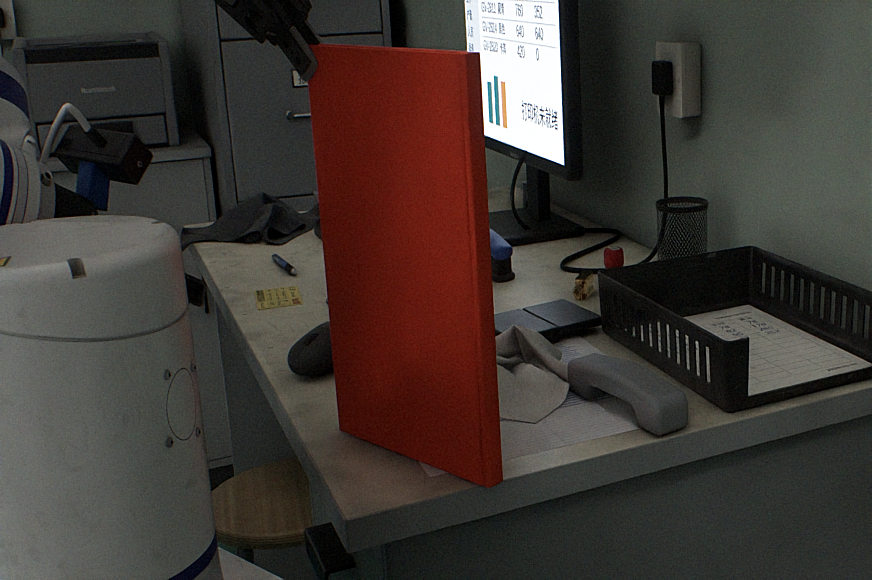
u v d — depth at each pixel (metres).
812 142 1.502
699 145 1.771
